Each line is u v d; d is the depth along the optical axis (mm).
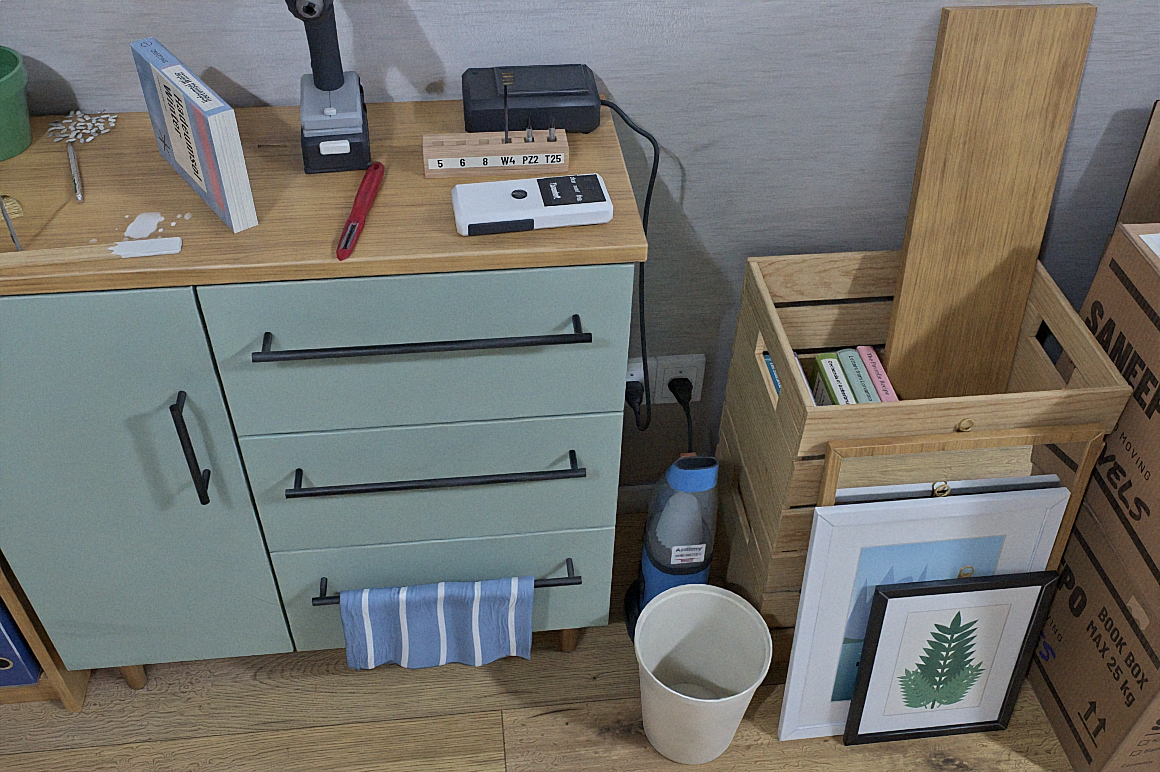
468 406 1165
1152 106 1383
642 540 1763
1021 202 1378
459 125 1204
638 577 1600
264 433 1157
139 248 1012
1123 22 1295
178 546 1266
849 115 1340
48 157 1137
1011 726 1527
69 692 1478
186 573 1301
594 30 1225
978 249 1407
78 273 990
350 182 1112
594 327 1109
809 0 1230
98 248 1012
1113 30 1301
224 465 1183
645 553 1529
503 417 1182
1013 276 1435
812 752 1491
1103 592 1379
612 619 1648
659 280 1485
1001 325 1473
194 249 1020
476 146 1113
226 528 1254
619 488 1764
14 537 1223
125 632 1367
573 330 1108
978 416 1260
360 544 1302
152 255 1012
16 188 1092
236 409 1129
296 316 1055
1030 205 1382
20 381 1070
